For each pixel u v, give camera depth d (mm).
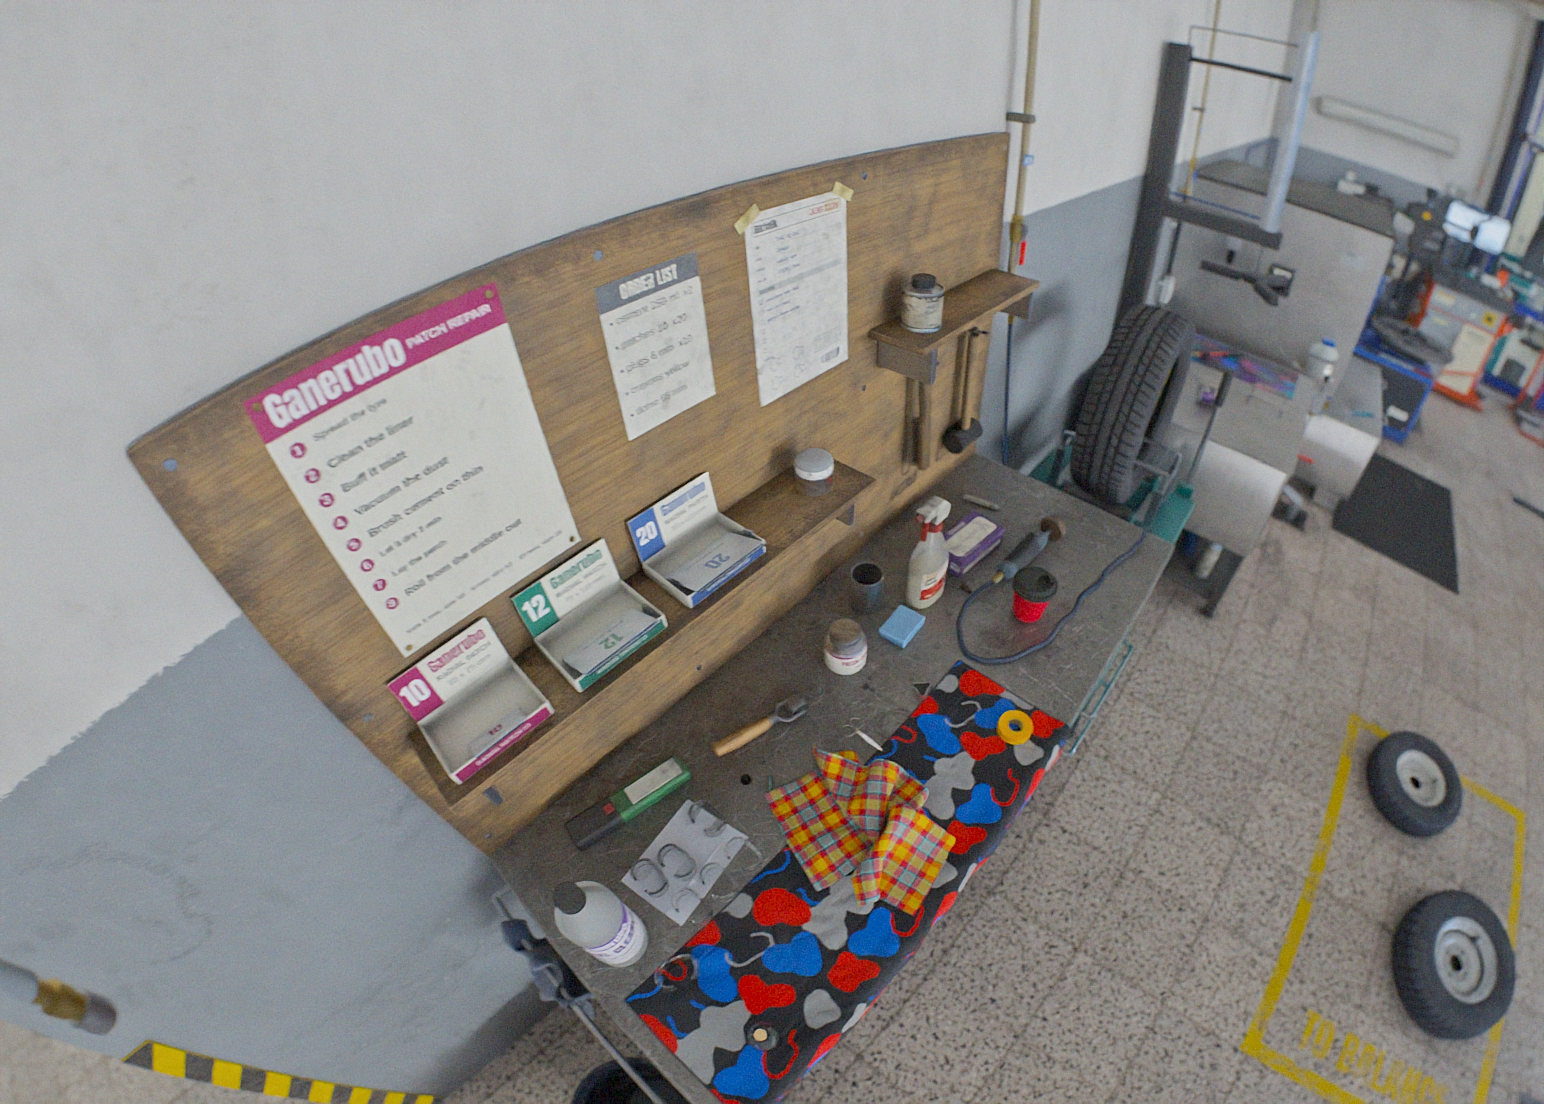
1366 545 2551
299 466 500
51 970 387
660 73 613
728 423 938
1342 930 1362
